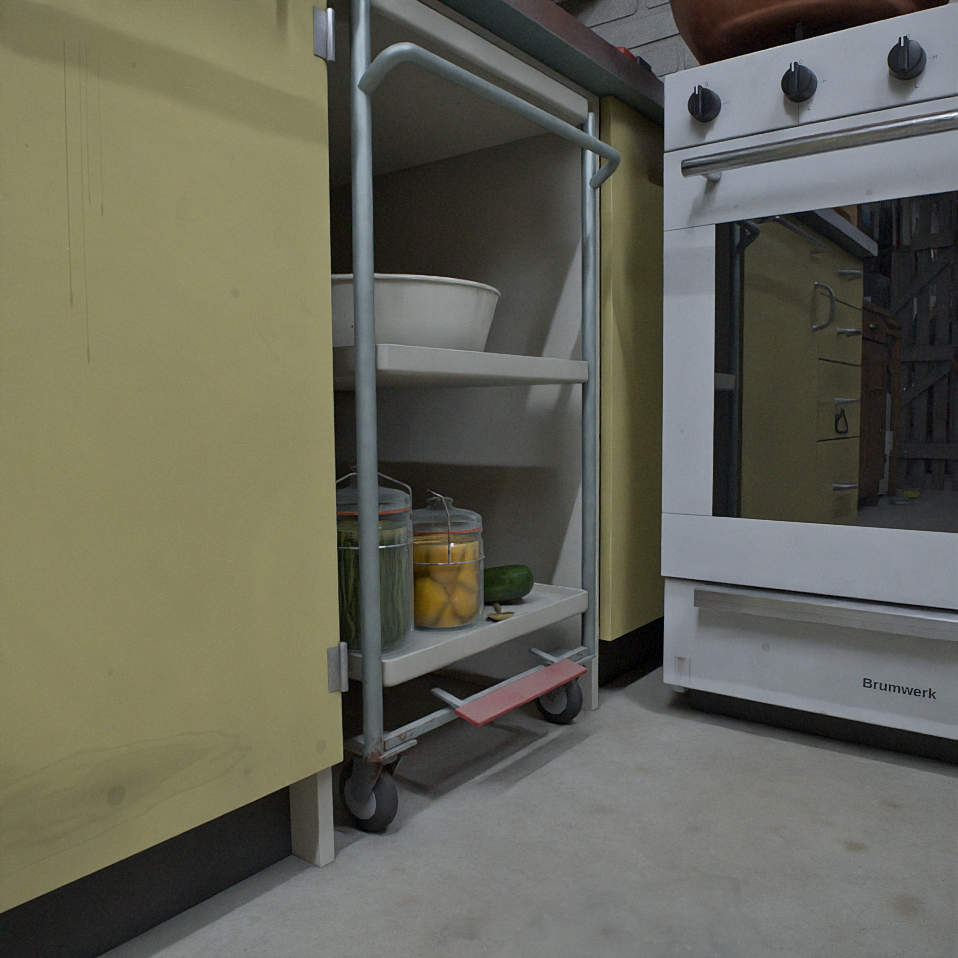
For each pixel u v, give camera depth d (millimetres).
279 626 684
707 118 1009
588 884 729
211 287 616
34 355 515
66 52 519
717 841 799
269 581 673
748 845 789
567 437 1152
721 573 1050
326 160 700
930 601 903
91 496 550
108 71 542
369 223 737
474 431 1251
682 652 1102
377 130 1055
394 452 1356
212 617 631
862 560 944
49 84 512
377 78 716
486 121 1027
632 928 663
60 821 540
